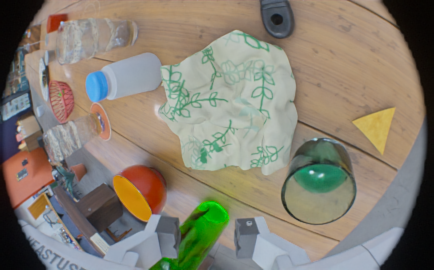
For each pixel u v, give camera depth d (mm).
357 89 162
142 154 385
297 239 280
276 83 186
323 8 145
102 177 2534
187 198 369
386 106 147
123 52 304
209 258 1877
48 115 3473
